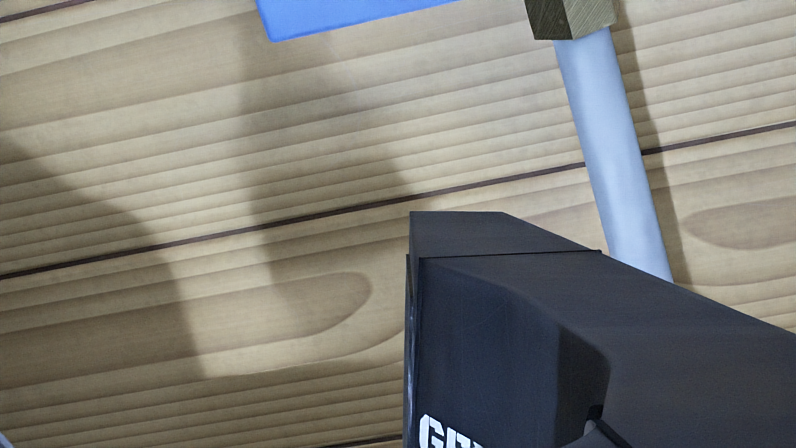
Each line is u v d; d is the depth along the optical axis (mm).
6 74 599
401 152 584
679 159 566
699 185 569
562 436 117
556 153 573
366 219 599
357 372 630
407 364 144
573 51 512
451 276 133
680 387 102
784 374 105
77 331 645
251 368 638
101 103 597
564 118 567
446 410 135
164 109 594
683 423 95
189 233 615
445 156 582
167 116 595
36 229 627
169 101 592
